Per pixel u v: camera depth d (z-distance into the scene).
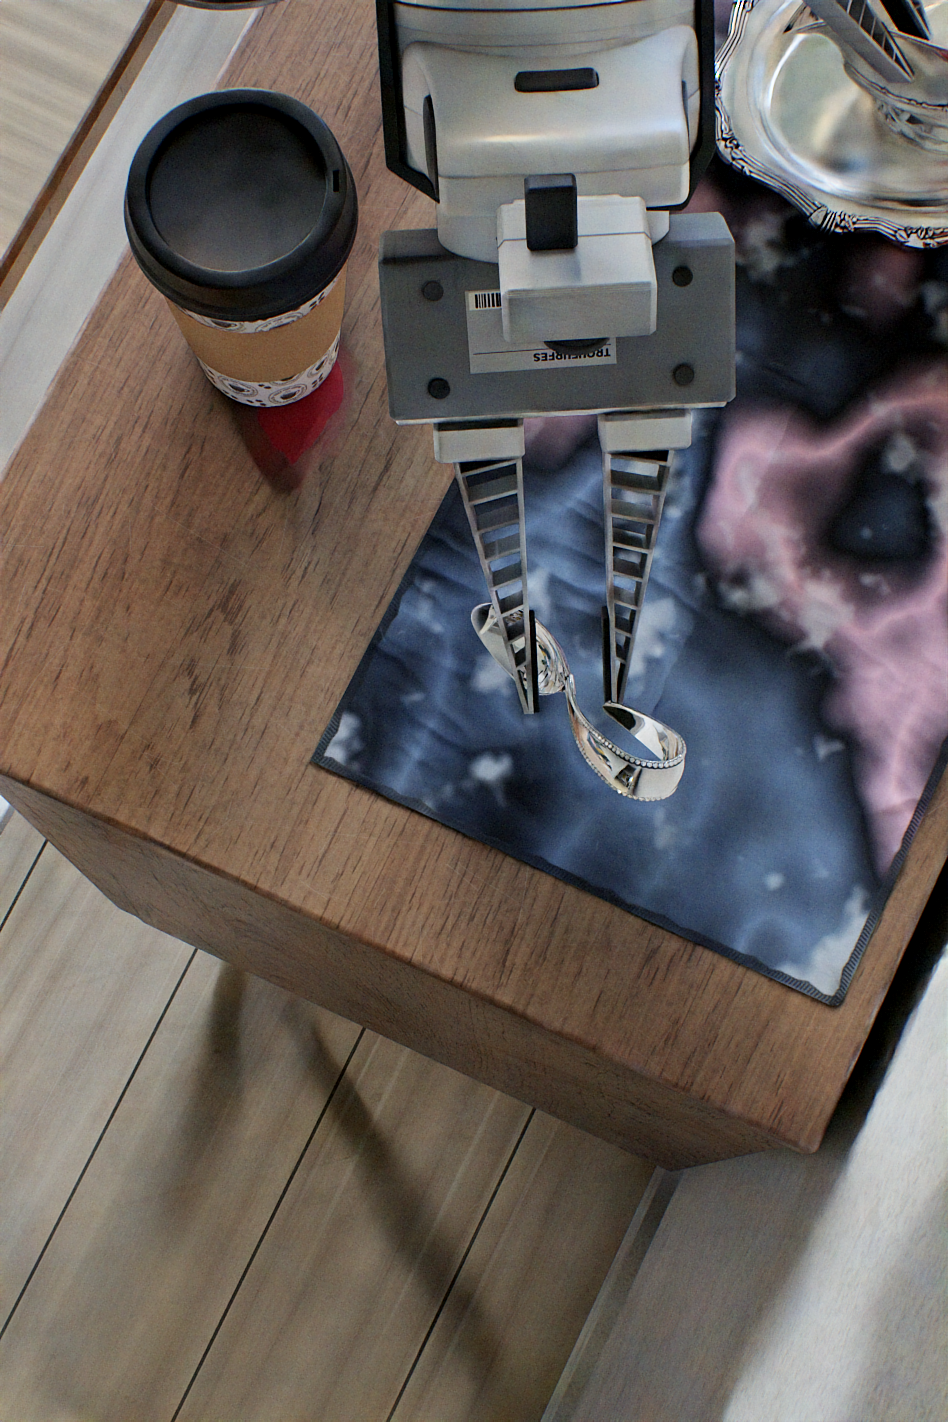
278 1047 1.791
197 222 0.862
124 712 0.975
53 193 1.210
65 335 1.911
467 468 0.705
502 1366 1.742
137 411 1.003
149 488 0.996
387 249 0.671
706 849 0.964
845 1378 0.754
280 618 0.984
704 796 0.968
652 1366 1.301
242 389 0.980
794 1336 0.887
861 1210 0.870
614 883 0.961
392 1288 1.754
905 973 1.043
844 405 1.004
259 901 1.074
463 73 0.605
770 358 1.009
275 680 0.979
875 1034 1.047
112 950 1.806
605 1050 0.947
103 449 0.999
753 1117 0.942
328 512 0.994
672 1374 1.197
